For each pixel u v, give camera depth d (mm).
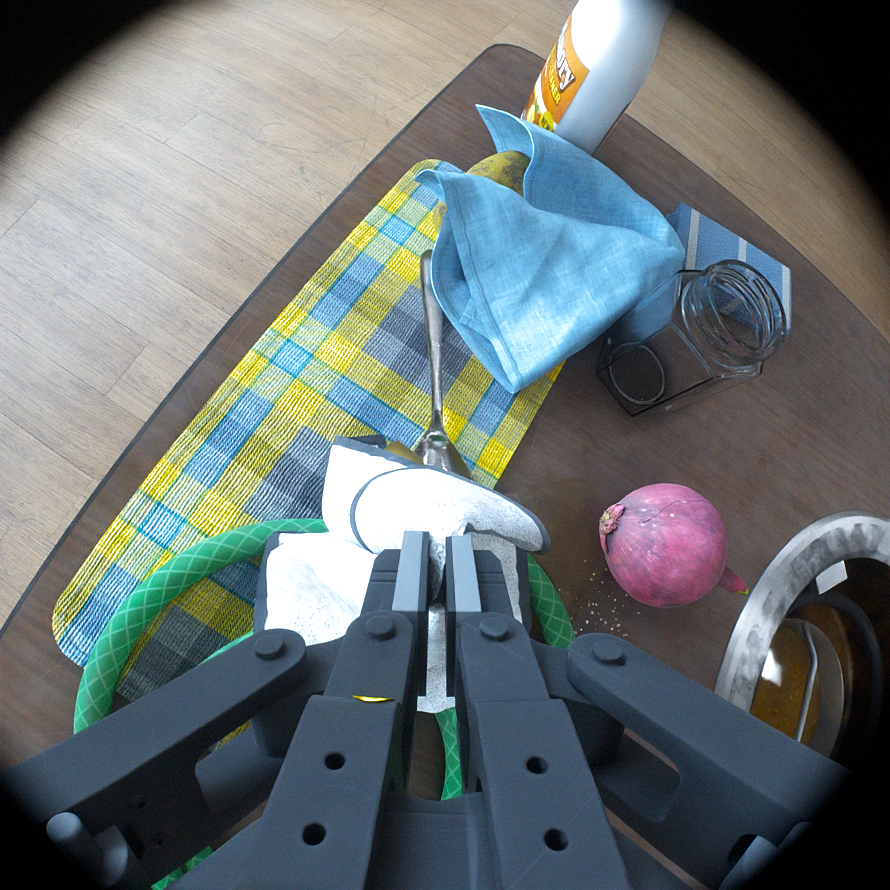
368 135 1194
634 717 64
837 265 1568
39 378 894
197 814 62
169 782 58
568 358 323
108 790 51
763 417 354
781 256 405
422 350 296
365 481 205
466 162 340
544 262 303
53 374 902
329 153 1155
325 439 271
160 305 981
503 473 294
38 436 873
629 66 245
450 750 239
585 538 297
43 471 862
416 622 89
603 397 322
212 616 239
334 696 67
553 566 288
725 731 58
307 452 267
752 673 303
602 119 281
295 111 1162
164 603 223
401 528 140
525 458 300
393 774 57
